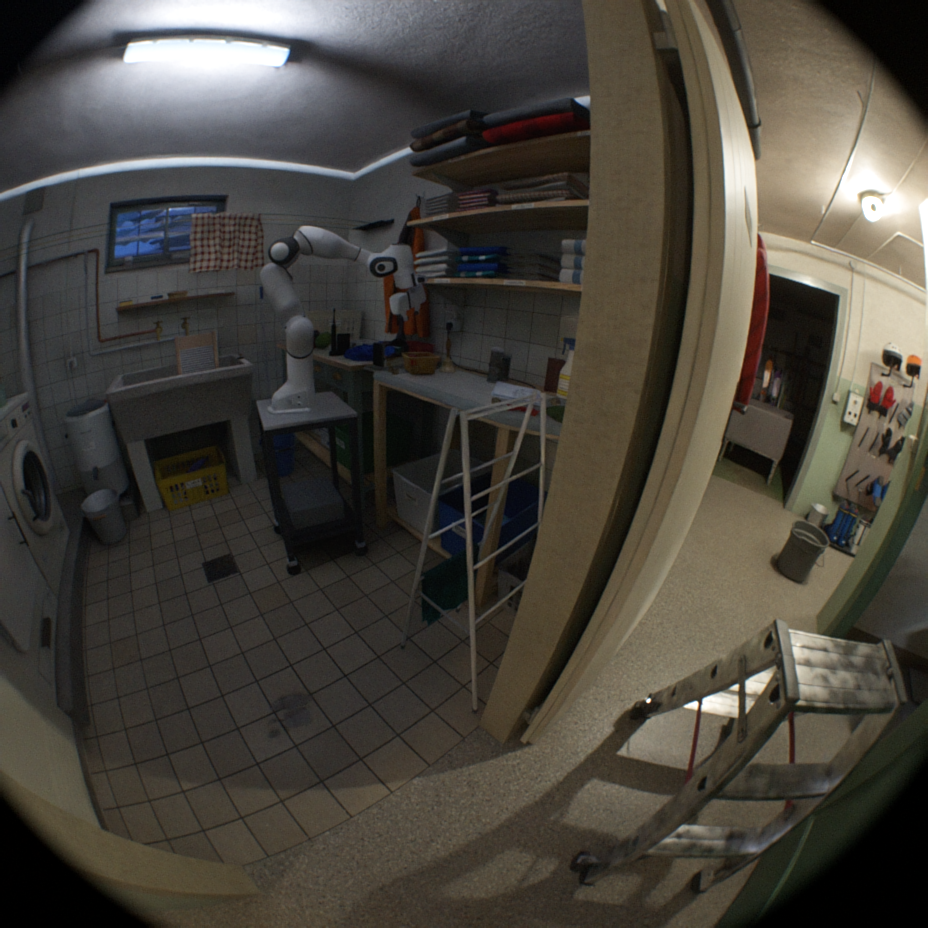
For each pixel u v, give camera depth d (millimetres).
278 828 458
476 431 2026
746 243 513
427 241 1941
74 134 484
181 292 1736
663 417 606
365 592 1450
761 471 2964
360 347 1809
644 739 784
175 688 788
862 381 1464
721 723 751
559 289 1141
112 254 1364
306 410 1359
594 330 434
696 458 539
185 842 275
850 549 1500
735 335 568
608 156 336
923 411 498
